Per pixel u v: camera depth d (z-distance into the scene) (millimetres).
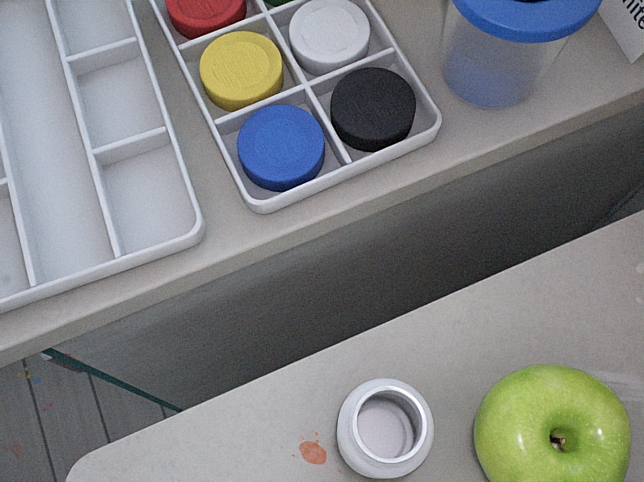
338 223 396
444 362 385
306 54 394
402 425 370
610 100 405
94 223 374
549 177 519
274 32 403
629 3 404
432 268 633
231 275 413
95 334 405
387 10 431
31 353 375
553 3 323
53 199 380
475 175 438
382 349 389
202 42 403
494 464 312
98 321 374
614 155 542
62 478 1041
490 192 488
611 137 492
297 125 377
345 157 370
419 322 394
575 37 421
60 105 404
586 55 416
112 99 405
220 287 425
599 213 738
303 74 392
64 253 368
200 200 382
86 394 1089
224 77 390
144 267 367
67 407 1082
